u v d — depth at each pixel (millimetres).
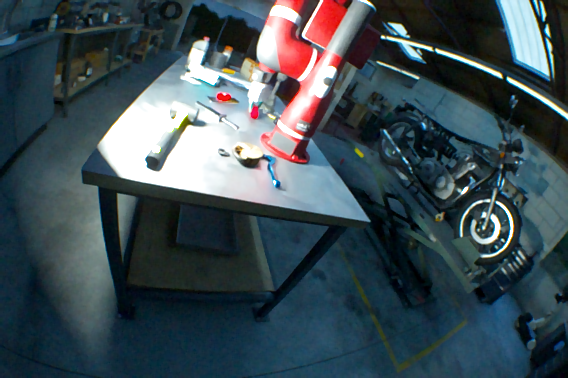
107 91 2278
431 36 4405
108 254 562
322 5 564
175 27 5541
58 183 1086
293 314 1287
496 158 1504
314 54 683
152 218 1043
